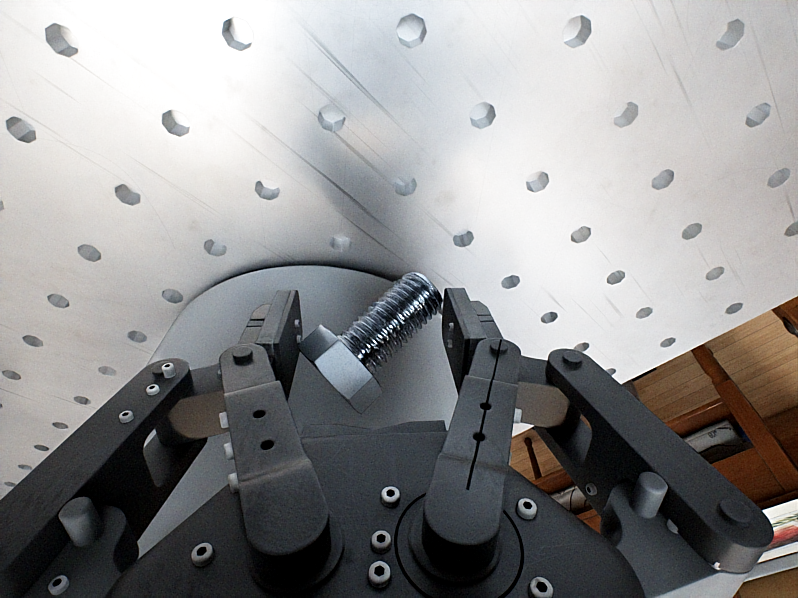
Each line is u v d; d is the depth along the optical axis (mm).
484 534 61
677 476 80
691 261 278
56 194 215
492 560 65
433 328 254
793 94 206
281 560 59
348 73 187
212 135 201
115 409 93
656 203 245
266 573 61
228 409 87
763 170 234
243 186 220
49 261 242
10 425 352
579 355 113
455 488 68
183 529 70
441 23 176
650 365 357
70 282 254
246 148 206
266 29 173
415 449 86
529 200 238
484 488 68
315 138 206
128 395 98
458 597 61
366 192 228
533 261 269
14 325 274
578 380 106
